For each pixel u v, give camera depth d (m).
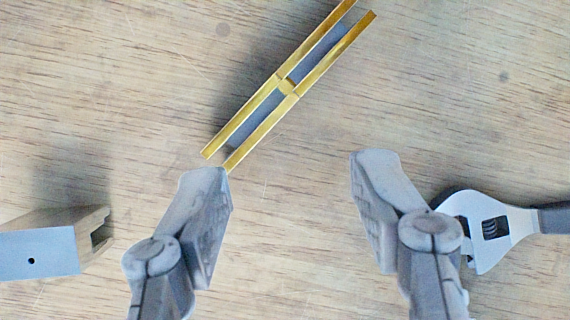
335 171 0.258
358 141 0.256
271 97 0.213
